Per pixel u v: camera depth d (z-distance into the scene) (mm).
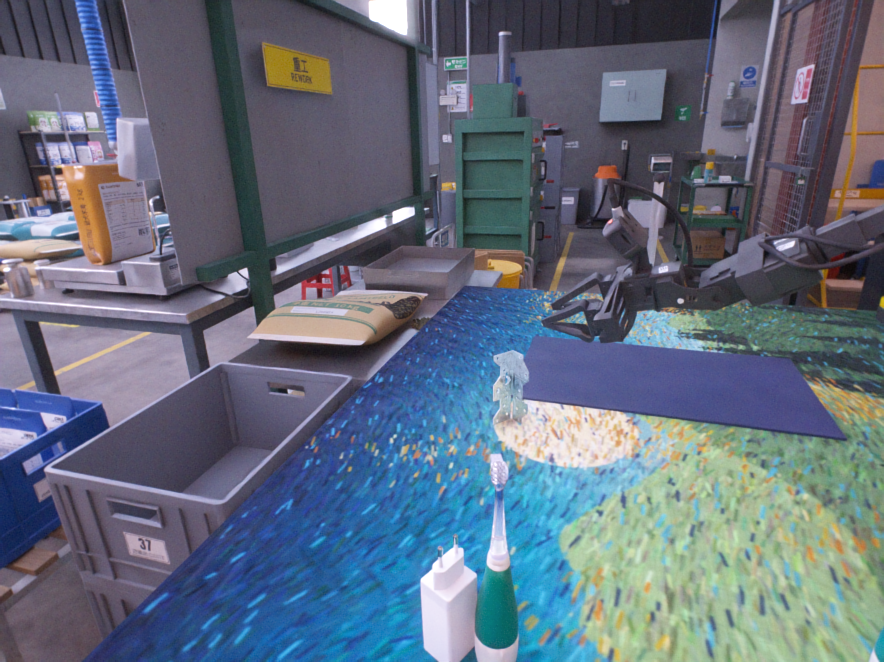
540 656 438
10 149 6782
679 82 7080
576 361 991
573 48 7296
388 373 971
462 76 7828
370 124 2437
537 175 4556
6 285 4233
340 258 2321
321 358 1495
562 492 637
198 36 1385
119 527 916
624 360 989
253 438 1390
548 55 7412
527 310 1296
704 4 6747
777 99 3951
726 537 561
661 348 1039
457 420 805
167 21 1285
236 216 1584
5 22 6652
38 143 6937
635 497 625
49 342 3648
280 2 1713
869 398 837
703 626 461
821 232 520
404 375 961
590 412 817
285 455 973
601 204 7319
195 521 852
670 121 7266
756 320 1188
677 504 612
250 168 1553
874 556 531
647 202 7574
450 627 412
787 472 663
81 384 2994
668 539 560
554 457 707
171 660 443
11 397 1448
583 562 533
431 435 766
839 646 440
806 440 730
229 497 828
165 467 1177
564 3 7177
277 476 682
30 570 1222
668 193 7516
